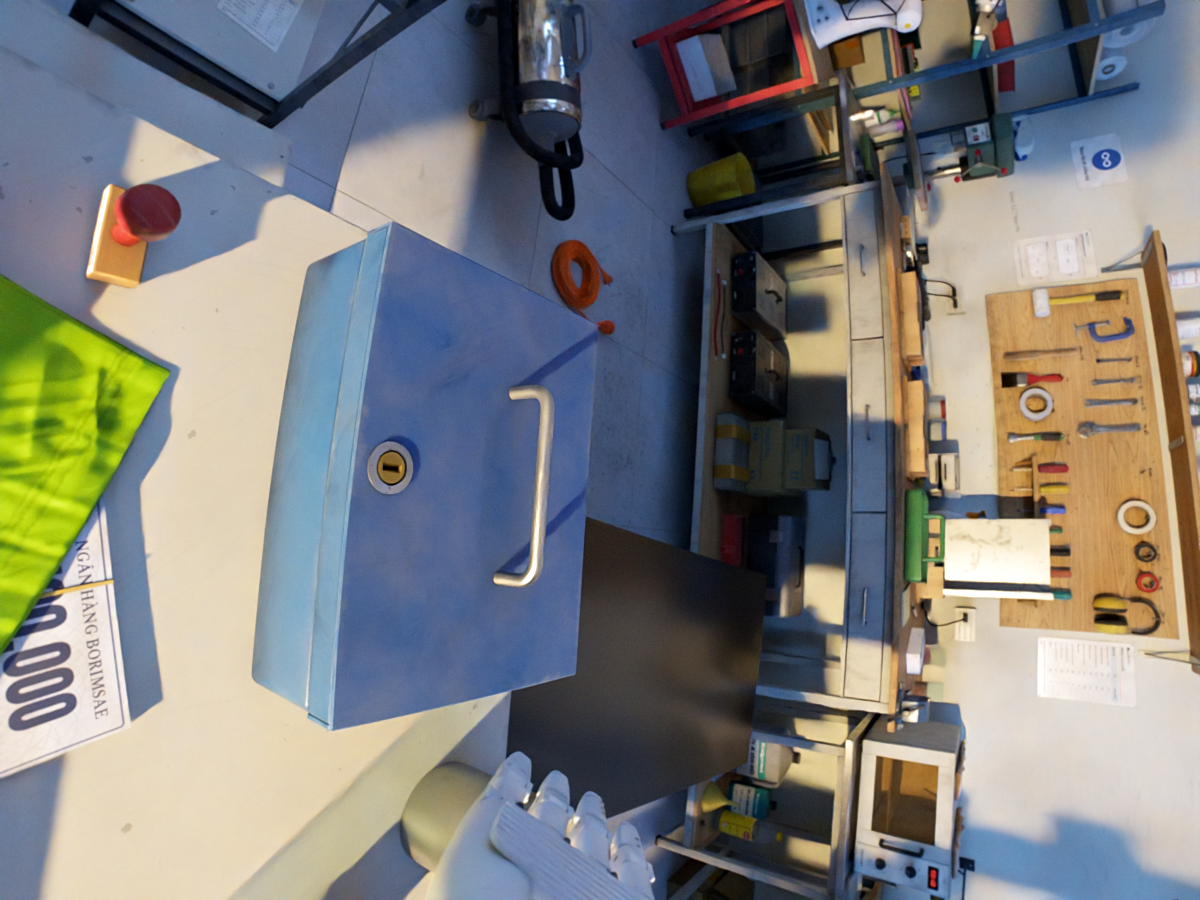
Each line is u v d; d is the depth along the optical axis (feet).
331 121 3.673
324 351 0.978
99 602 0.770
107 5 2.377
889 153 8.476
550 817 0.642
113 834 0.767
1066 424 6.401
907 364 5.893
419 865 1.202
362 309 0.932
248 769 0.931
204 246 0.933
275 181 3.045
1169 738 5.285
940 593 5.954
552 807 0.676
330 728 0.791
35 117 0.741
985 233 7.464
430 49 4.398
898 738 5.728
